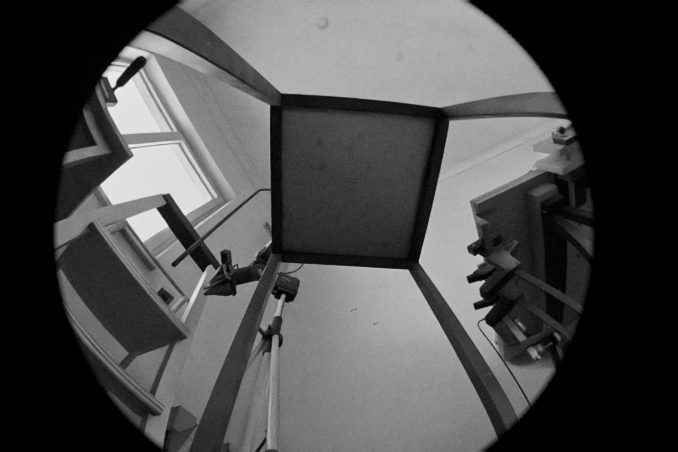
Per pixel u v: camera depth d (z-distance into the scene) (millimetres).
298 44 2277
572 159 488
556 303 630
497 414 282
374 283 1712
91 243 490
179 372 521
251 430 532
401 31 2210
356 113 564
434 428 776
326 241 696
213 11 2110
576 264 663
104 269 517
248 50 2294
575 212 472
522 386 728
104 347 713
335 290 1865
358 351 1267
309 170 618
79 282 536
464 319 1118
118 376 336
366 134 583
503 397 301
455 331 435
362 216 666
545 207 524
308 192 640
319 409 1065
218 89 2442
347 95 2472
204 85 2413
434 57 2299
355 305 1605
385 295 1550
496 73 2323
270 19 2176
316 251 709
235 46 2275
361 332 1375
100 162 491
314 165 613
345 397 1063
